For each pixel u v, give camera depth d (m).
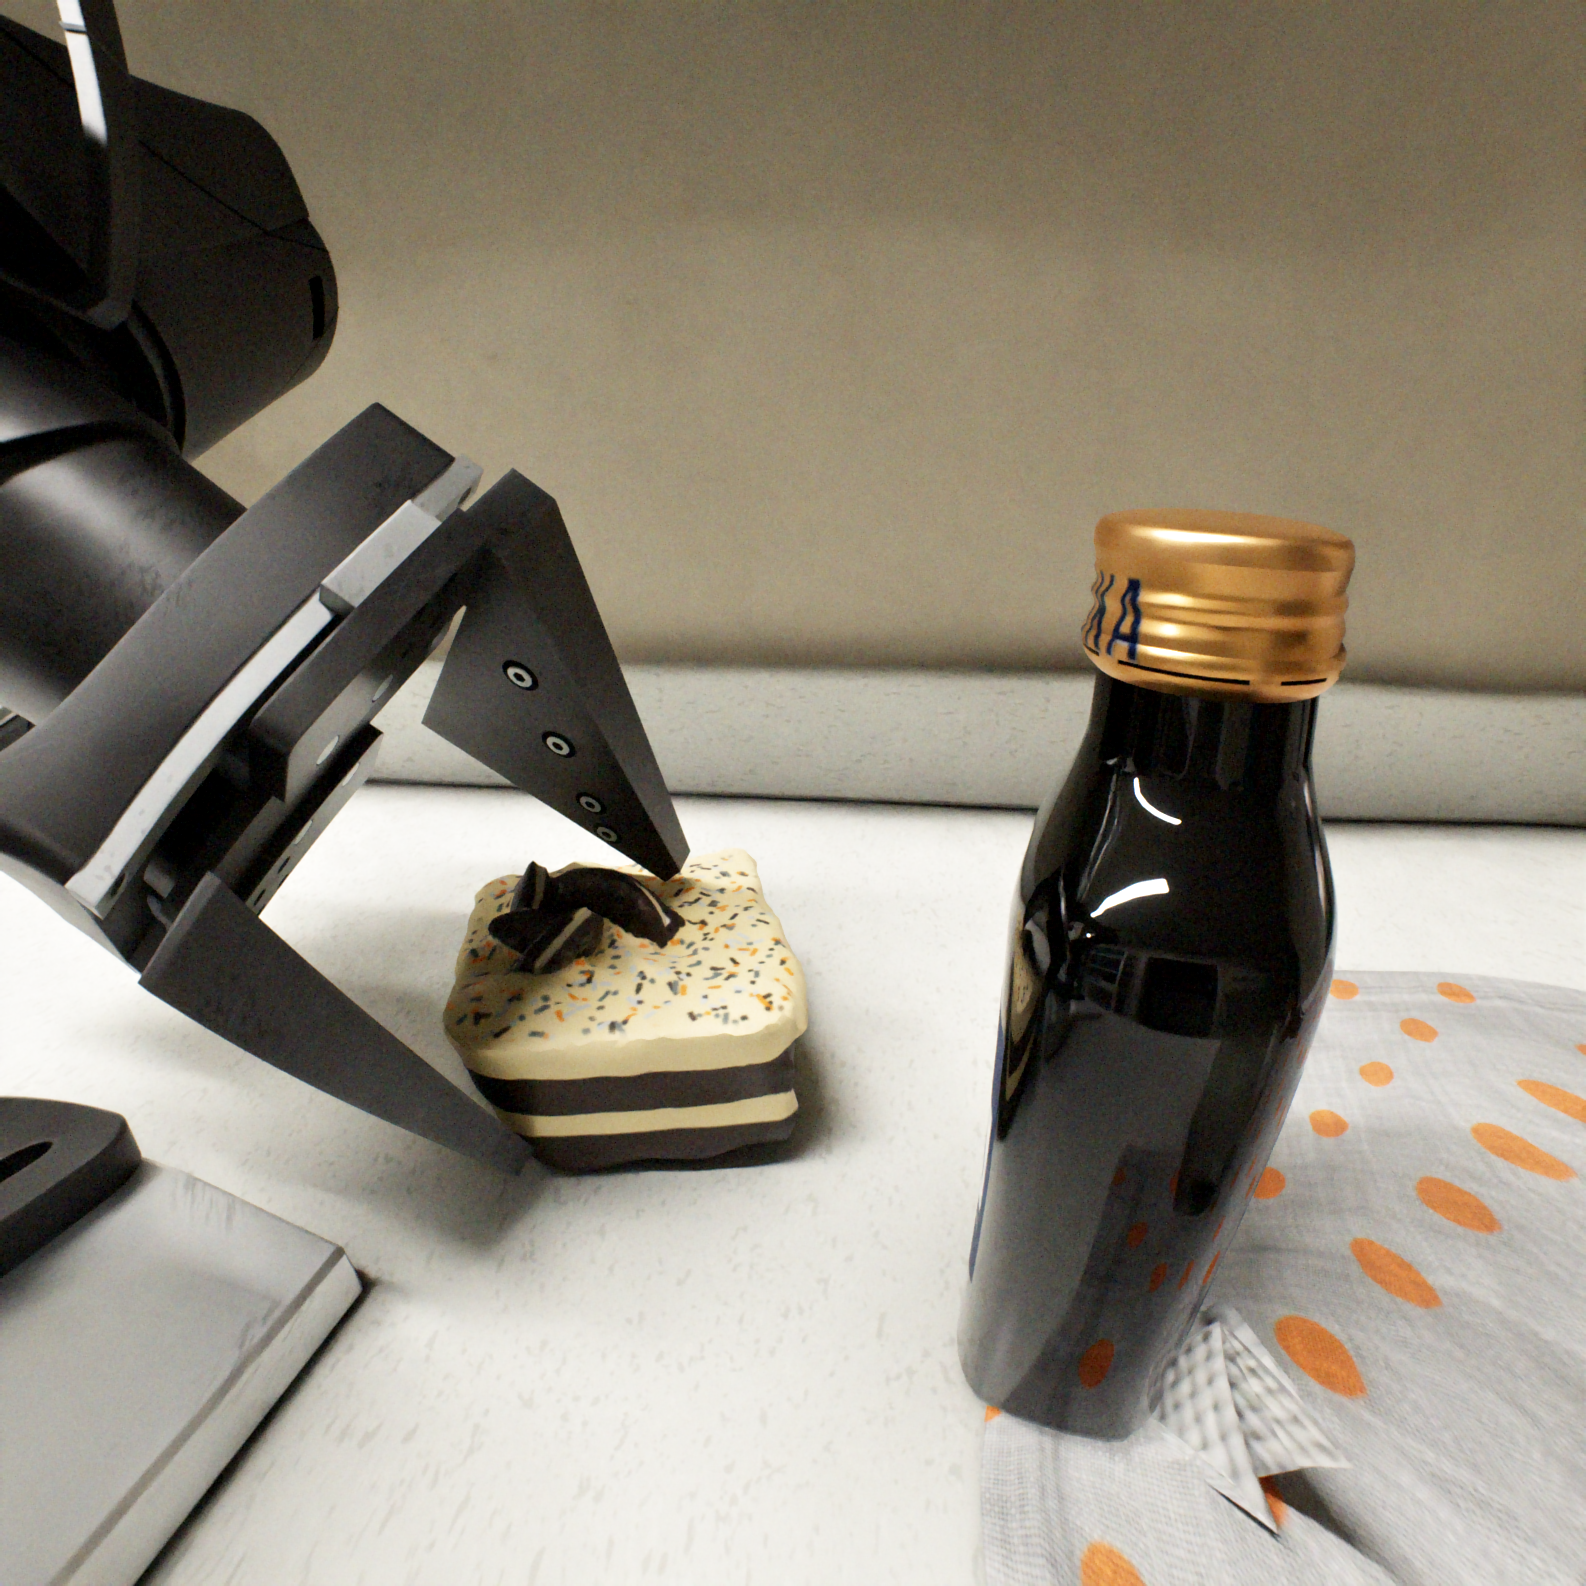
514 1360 0.139
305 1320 0.132
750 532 0.349
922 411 0.324
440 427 0.352
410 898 0.300
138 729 0.109
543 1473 0.119
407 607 0.133
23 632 0.116
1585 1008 0.217
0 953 0.258
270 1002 0.117
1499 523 0.300
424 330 0.338
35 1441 0.122
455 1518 0.116
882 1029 0.230
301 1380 0.132
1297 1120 0.186
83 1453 0.119
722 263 0.315
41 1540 0.114
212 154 0.159
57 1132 0.154
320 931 0.279
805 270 0.312
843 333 0.318
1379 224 0.272
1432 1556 0.118
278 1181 0.175
